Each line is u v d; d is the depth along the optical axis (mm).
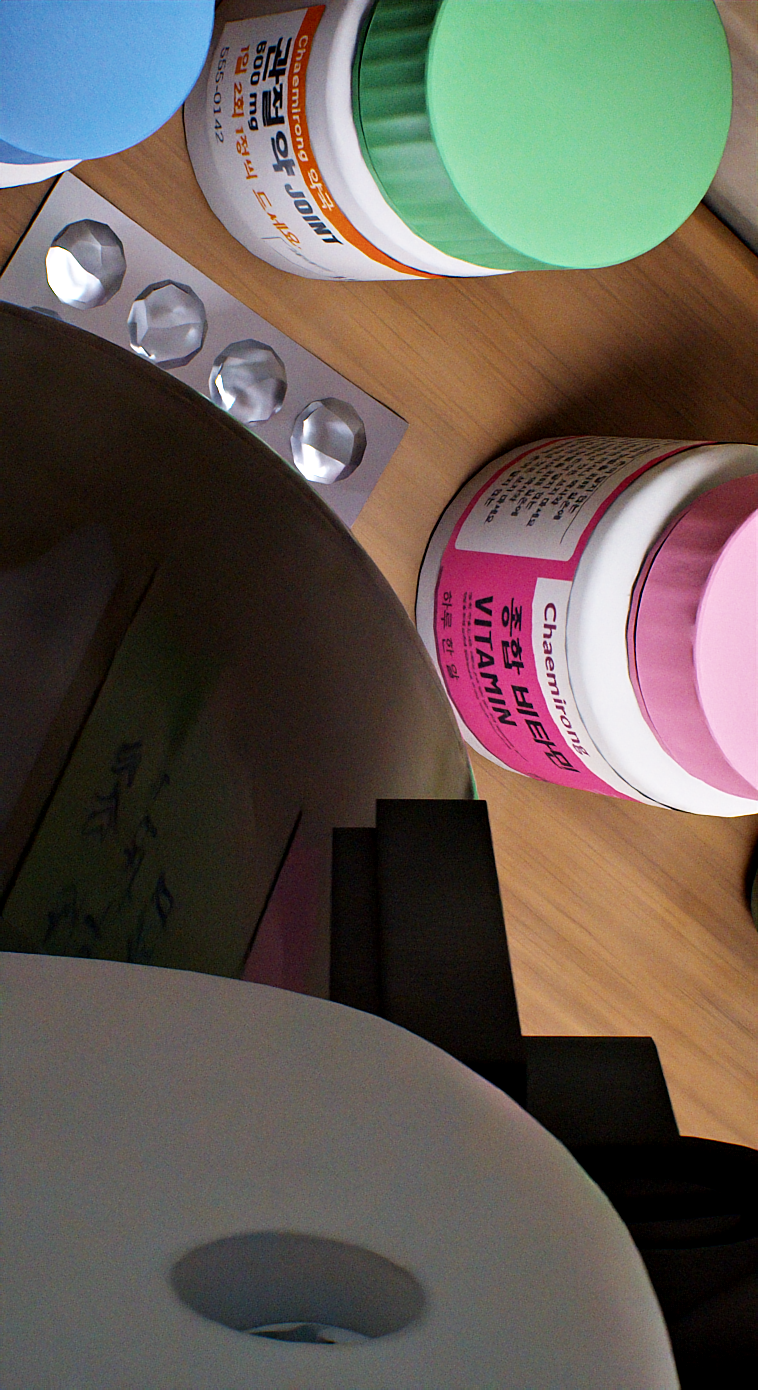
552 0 467
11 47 431
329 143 485
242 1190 80
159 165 525
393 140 471
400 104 468
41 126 434
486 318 554
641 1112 141
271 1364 71
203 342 530
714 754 494
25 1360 70
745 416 578
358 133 480
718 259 573
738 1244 112
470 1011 128
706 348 574
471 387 553
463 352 552
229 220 526
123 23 438
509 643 525
